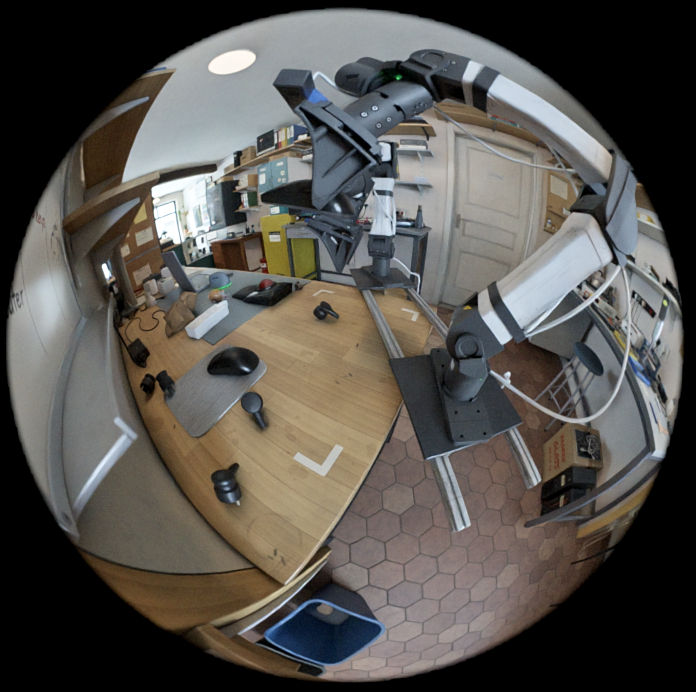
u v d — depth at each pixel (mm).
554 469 600
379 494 834
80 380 58
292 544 164
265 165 1730
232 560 116
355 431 298
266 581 109
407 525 689
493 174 1168
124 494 66
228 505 194
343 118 117
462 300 2166
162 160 1142
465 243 1787
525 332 182
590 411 737
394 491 840
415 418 281
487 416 258
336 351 443
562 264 119
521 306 173
